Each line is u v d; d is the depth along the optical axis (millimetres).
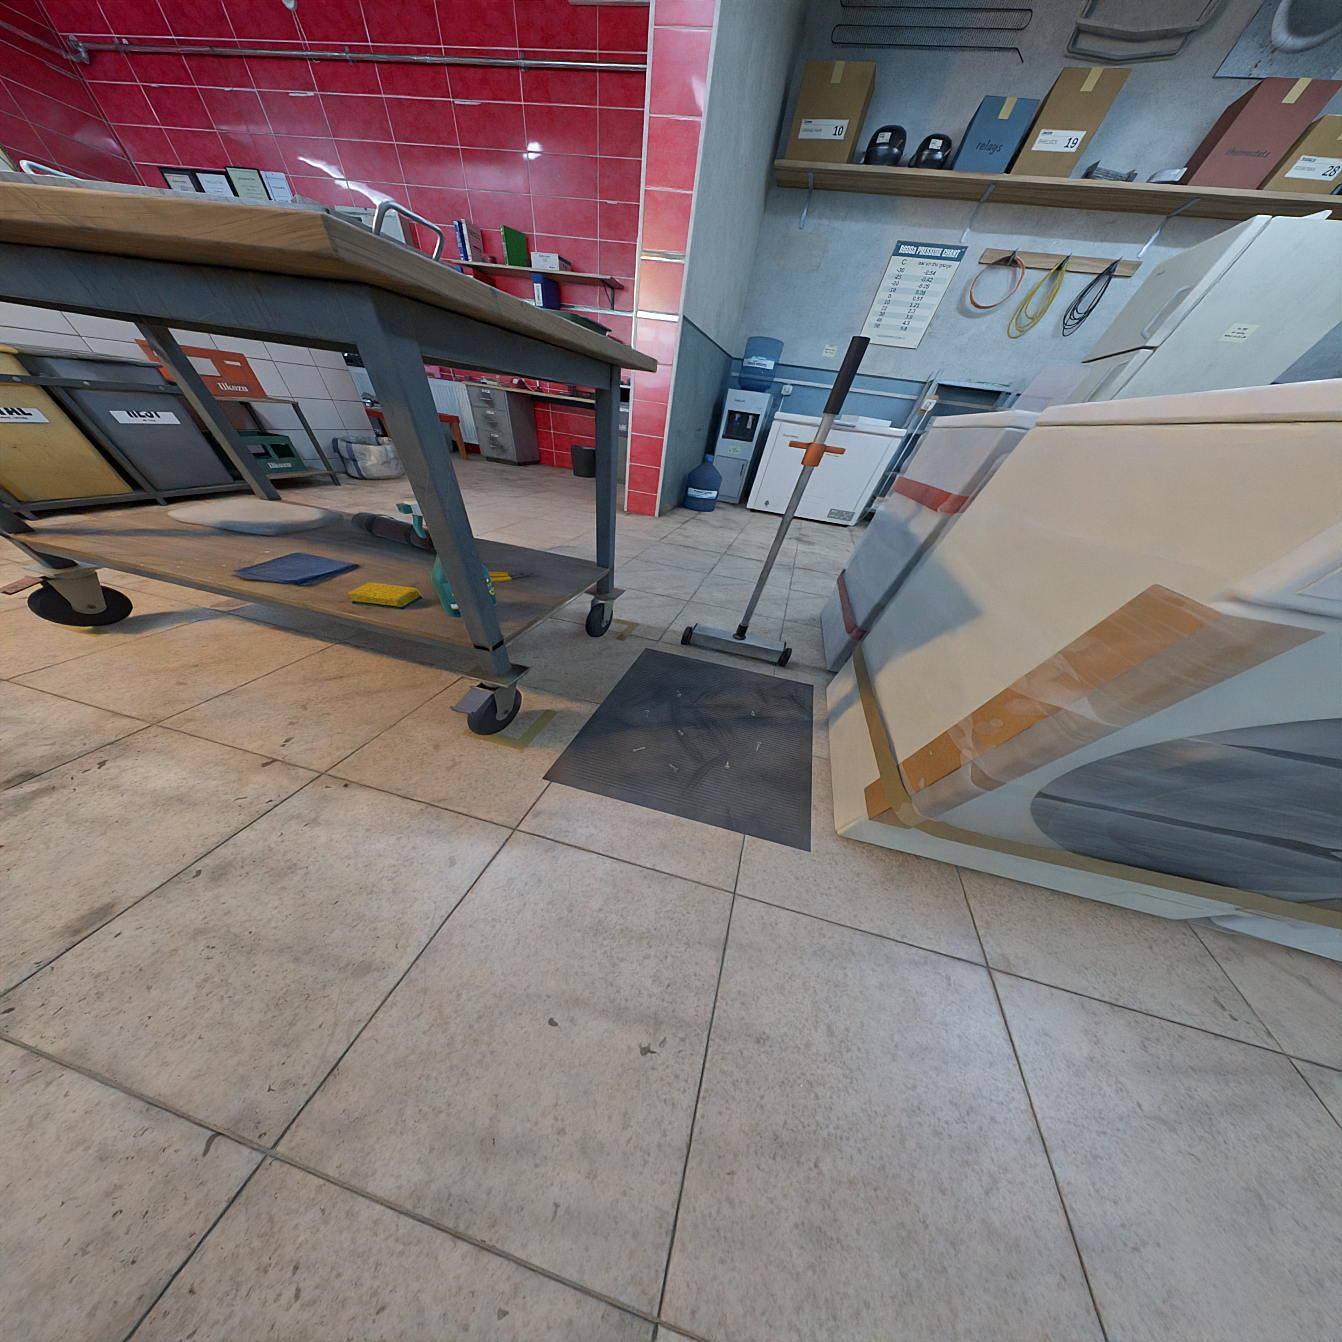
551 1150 386
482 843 635
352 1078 410
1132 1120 455
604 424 784
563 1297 324
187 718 773
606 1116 409
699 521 2719
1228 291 1626
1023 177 1963
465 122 2425
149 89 2661
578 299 2932
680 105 1426
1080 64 1831
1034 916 646
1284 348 1700
